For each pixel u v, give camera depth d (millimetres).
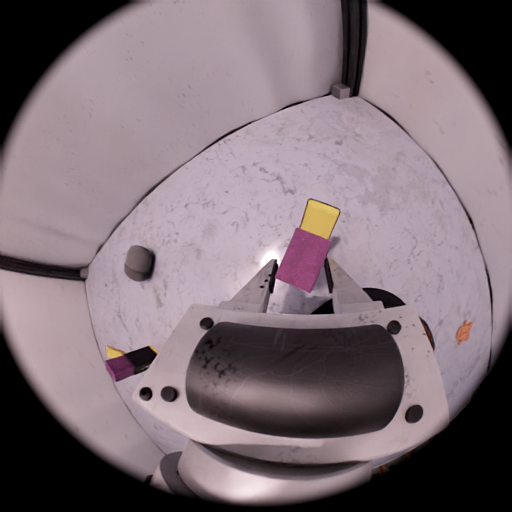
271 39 134
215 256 271
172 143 284
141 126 208
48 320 181
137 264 267
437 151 158
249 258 254
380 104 231
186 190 327
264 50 155
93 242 382
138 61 92
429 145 169
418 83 90
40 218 154
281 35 127
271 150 289
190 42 104
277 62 190
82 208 259
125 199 343
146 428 208
